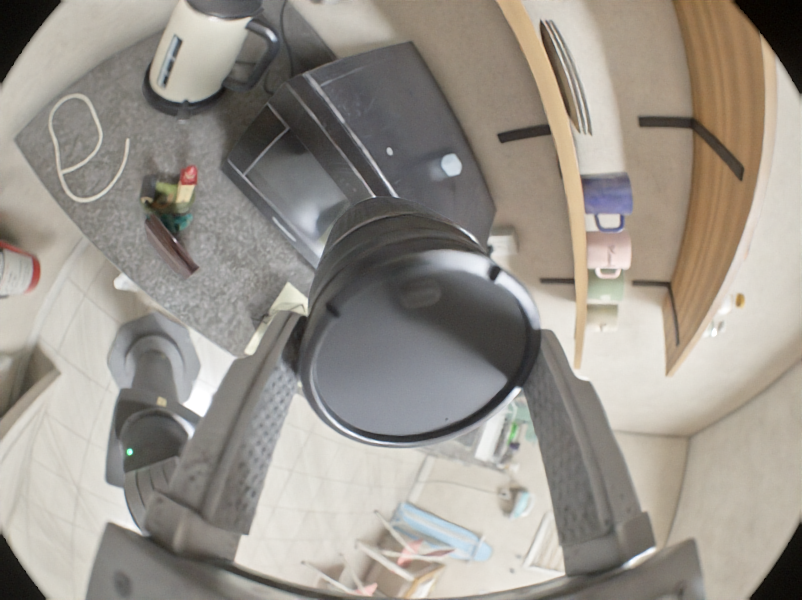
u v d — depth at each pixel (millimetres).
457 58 360
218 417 51
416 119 350
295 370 82
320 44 385
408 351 73
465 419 95
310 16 327
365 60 258
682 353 396
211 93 279
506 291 69
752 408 465
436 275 61
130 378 675
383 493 2129
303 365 66
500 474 2147
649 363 842
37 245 227
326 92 223
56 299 452
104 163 190
